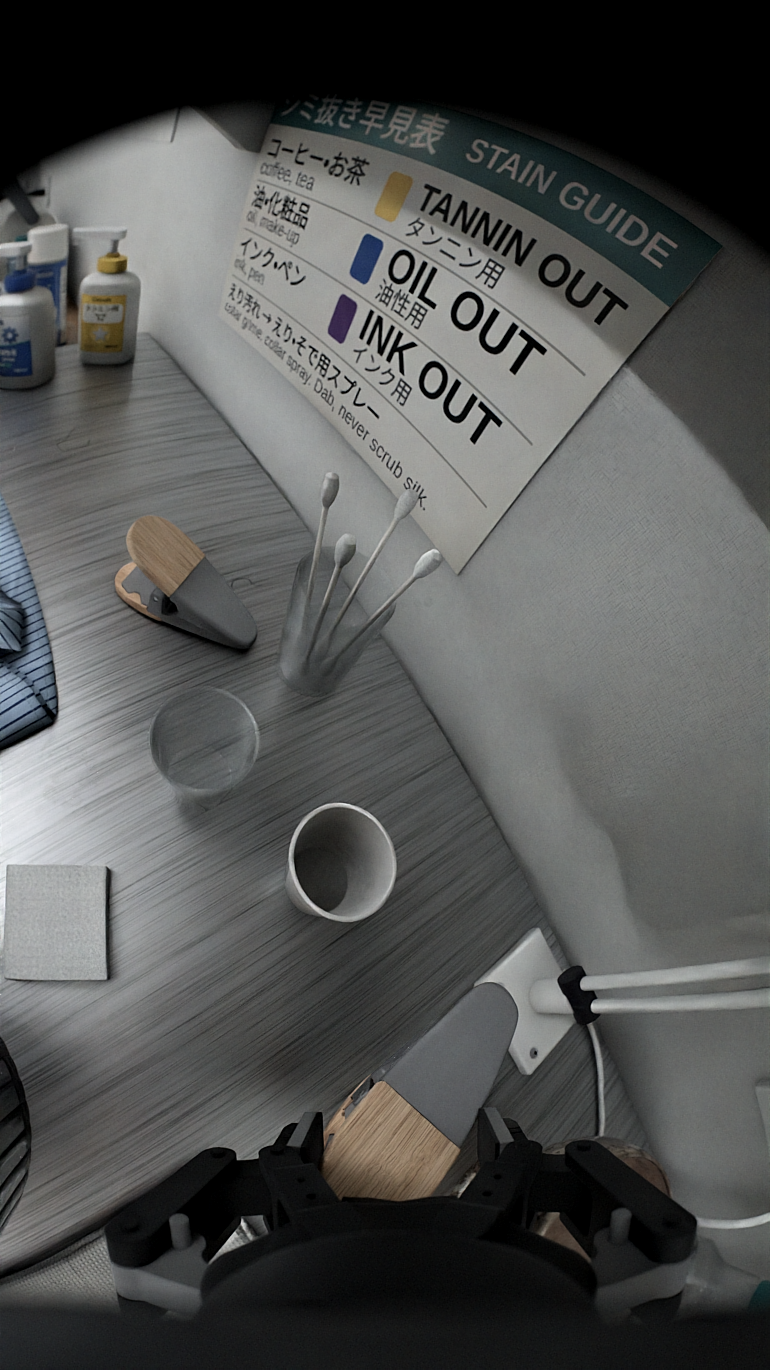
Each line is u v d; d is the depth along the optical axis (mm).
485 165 96
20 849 242
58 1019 227
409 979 303
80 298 277
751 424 109
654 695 218
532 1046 308
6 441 298
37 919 227
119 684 286
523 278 137
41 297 237
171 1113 235
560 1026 320
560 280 126
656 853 257
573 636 244
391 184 133
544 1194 113
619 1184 91
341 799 319
